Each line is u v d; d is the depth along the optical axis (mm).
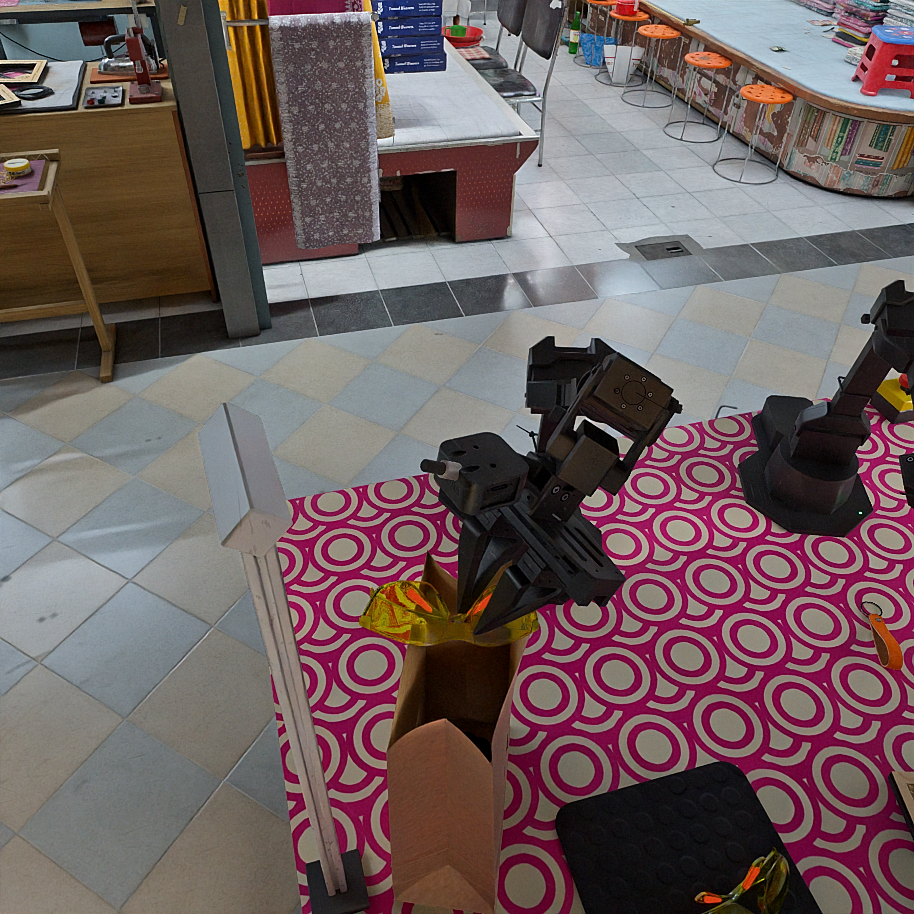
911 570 1181
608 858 861
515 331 3149
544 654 1057
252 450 415
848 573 1174
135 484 2457
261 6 2861
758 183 4277
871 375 1080
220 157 2603
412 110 3601
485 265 3546
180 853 1646
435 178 3852
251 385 2848
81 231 2922
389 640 1068
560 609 1113
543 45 3998
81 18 3943
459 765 659
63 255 2963
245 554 442
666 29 5027
